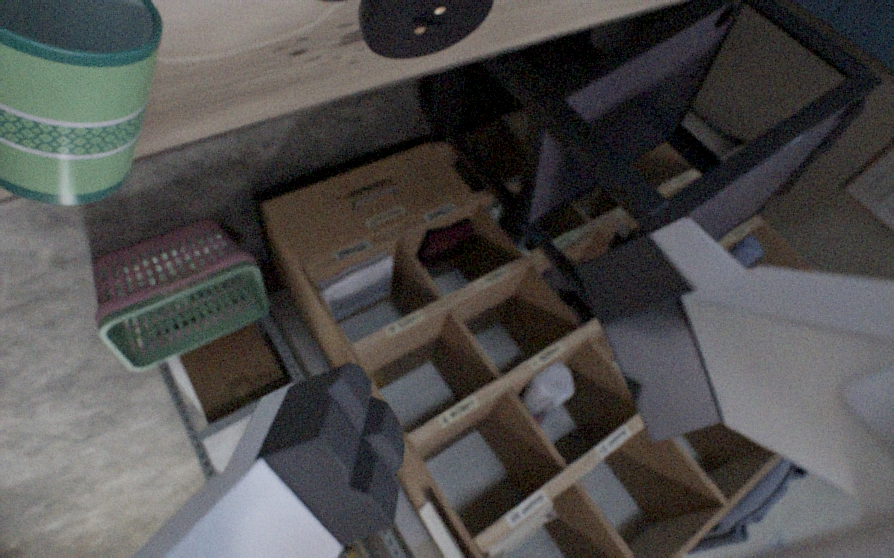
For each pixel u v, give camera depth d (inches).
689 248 2.16
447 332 68.22
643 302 2.02
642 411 2.21
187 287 61.73
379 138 77.35
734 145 95.27
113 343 61.37
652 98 57.11
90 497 115.32
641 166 97.19
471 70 65.35
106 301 60.00
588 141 43.36
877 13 58.38
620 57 47.10
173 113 14.88
